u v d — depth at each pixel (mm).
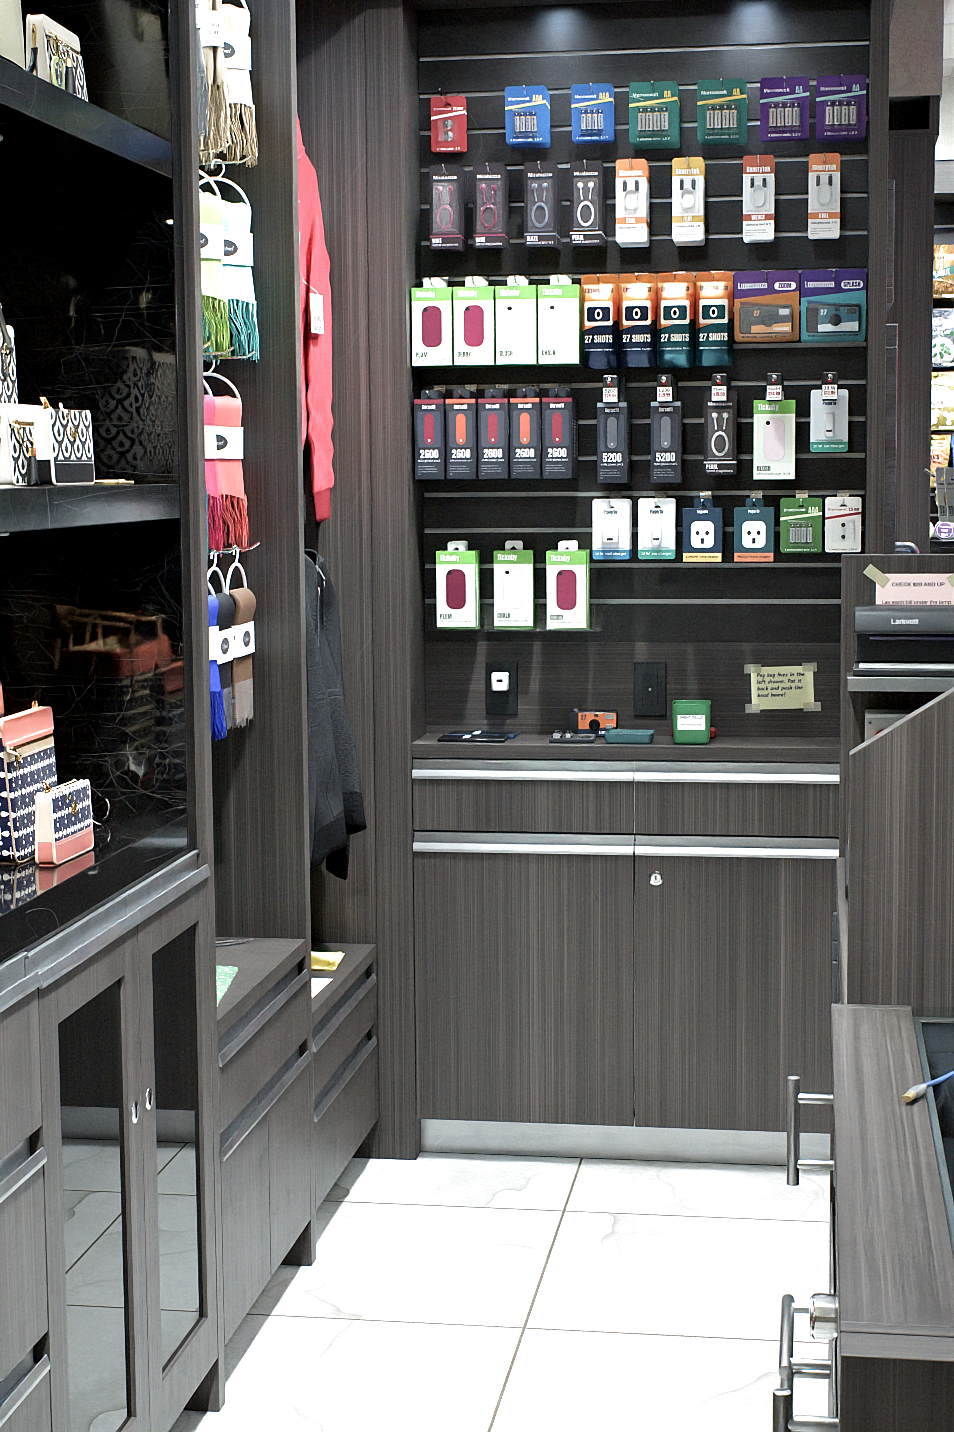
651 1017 4679
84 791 3027
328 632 4552
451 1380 3635
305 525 4676
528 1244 4268
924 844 2120
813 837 4603
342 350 4624
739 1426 3452
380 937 4749
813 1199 4515
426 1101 4773
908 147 6573
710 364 4609
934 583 2944
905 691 2857
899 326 6633
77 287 3302
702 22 4614
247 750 4070
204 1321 3430
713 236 4670
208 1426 3468
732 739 4712
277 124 3937
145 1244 3122
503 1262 4173
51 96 2746
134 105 3259
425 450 4659
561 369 4736
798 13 4583
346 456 4647
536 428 4619
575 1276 4097
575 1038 4709
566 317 4586
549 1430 3443
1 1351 2568
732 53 4612
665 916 4651
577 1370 3671
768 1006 4639
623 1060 4698
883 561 2951
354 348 4620
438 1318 3901
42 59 2856
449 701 4851
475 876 4703
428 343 4635
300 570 4023
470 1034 4742
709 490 4717
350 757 4440
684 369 4697
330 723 4319
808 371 4658
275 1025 3864
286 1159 3953
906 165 6579
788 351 4660
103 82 3262
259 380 3992
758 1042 4650
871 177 4426
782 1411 1391
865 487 4596
